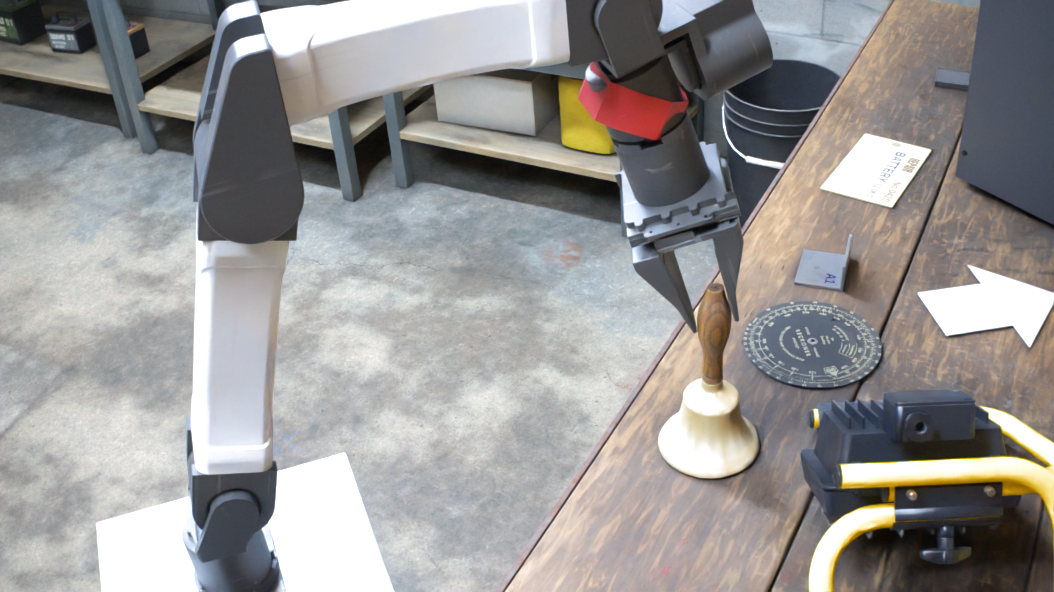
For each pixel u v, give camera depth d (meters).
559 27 0.659
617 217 2.866
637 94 0.708
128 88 3.229
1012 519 0.792
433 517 2.042
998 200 1.161
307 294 2.668
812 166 1.242
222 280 0.685
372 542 0.899
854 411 0.768
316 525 0.918
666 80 0.716
